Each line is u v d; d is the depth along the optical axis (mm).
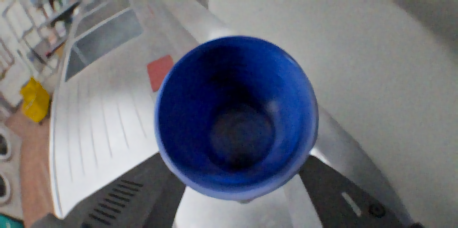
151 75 606
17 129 1703
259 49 103
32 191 1168
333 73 175
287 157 90
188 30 392
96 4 1481
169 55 655
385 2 86
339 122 201
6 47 1264
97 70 682
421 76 86
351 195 63
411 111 105
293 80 98
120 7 1329
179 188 93
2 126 1155
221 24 326
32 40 1644
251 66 117
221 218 365
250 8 241
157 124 91
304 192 71
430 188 96
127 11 1016
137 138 487
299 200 76
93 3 1449
